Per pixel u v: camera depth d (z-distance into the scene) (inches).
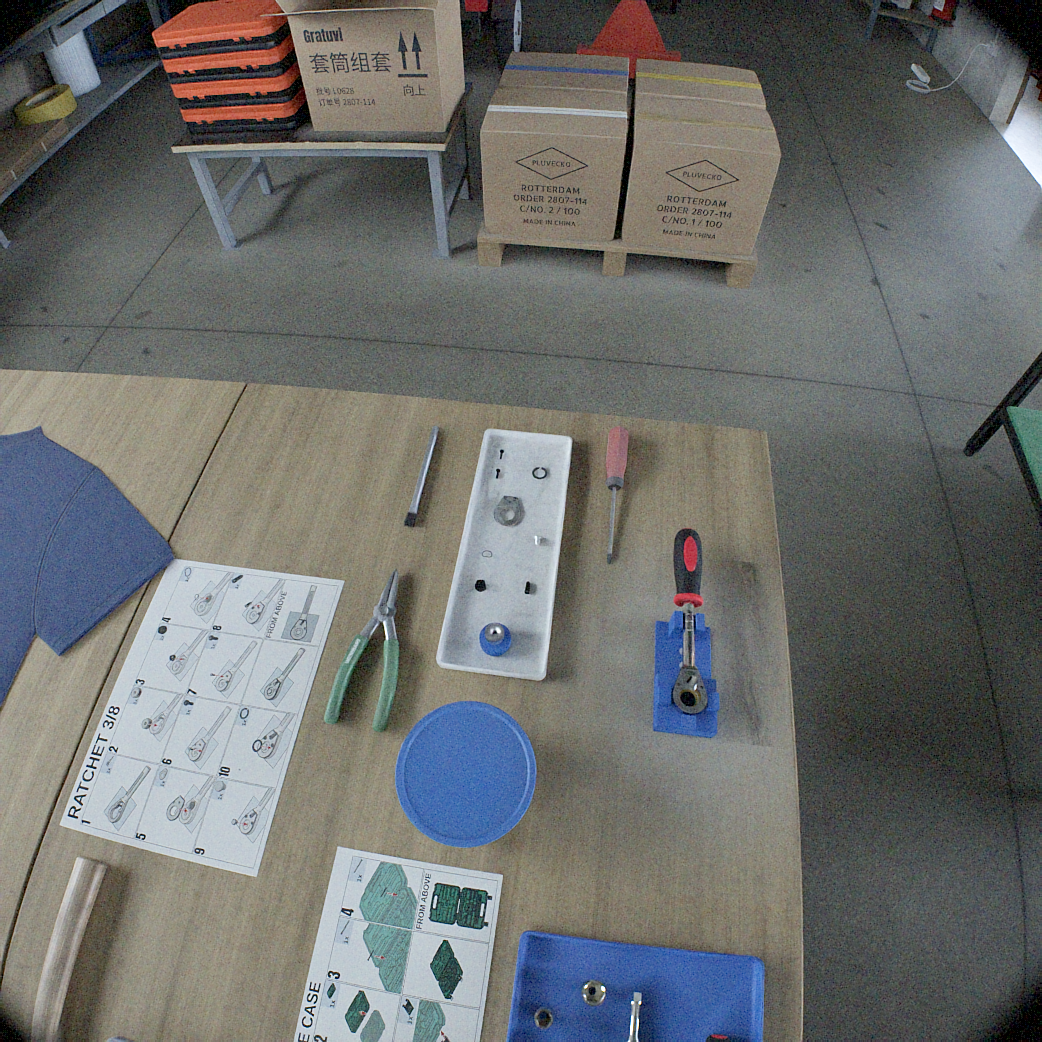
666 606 25.22
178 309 85.32
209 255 92.34
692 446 29.70
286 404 31.60
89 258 93.95
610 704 23.09
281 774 21.86
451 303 84.20
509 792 18.81
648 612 25.07
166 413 31.49
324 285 87.03
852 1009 41.19
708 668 23.67
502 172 76.85
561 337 80.16
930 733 52.26
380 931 19.15
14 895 19.29
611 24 112.94
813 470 68.06
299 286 87.09
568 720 22.82
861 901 45.34
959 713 53.09
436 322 82.13
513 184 78.10
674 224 79.68
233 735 22.61
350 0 73.72
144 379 32.94
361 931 19.14
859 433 70.92
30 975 17.84
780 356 77.90
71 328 84.26
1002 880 45.23
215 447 30.23
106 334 83.08
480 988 18.24
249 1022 17.62
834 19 157.22
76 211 102.87
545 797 21.39
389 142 74.76
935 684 54.66
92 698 23.36
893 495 66.13
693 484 28.49
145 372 78.46
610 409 73.29
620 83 80.38
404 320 82.47
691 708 21.74
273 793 21.50
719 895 19.56
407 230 94.04
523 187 78.29
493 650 23.70
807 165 105.40
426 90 71.47
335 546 26.99
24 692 23.44
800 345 79.03
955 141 114.58
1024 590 59.53
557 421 30.68
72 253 95.16
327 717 22.48
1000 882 45.16
